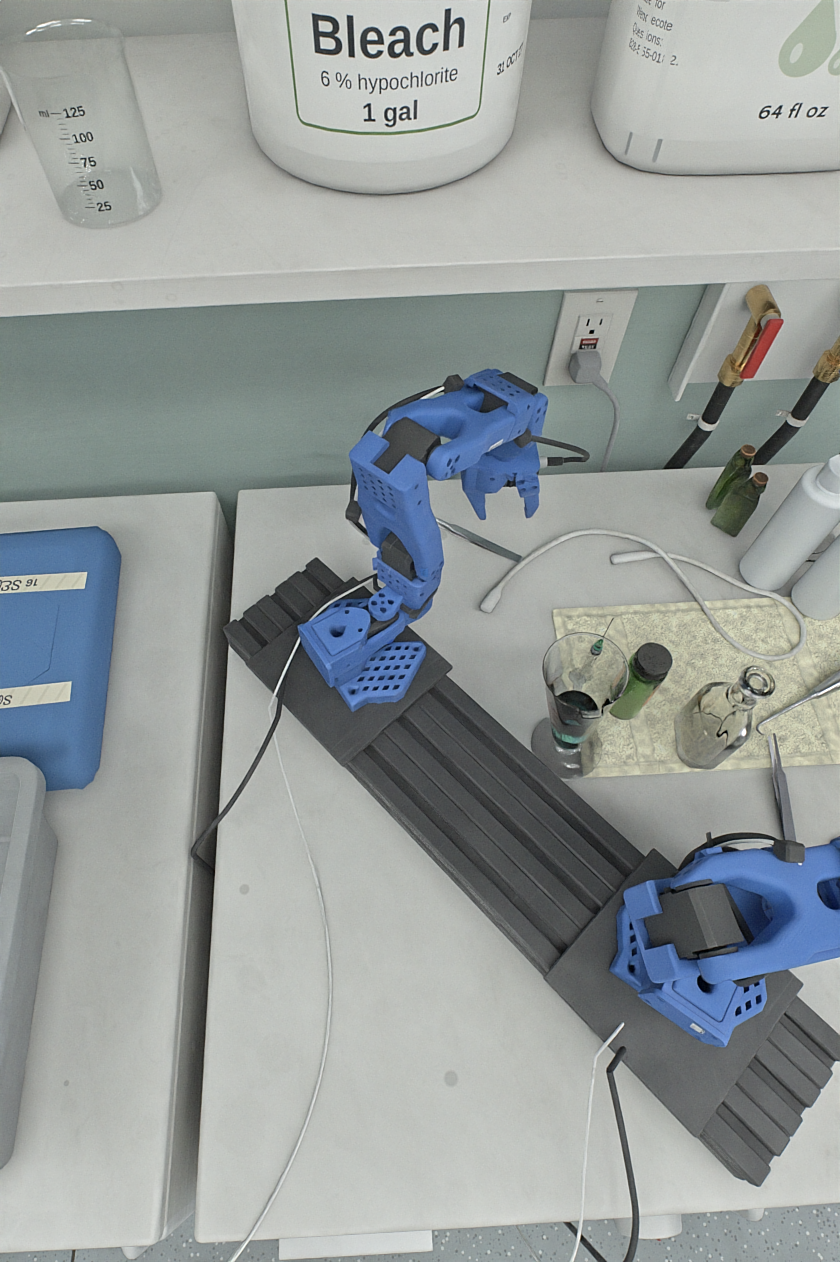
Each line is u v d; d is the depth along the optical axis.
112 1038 0.566
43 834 0.596
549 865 0.592
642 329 0.724
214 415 0.799
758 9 0.318
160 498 0.832
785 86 0.345
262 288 0.359
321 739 0.636
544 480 0.834
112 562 0.748
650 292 0.687
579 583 0.764
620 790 0.655
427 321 0.705
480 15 0.319
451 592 0.762
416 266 0.353
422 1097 0.543
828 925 0.386
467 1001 0.574
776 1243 1.233
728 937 0.373
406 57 0.322
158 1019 0.572
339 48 0.321
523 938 0.559
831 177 0.384
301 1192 0.516
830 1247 1.229
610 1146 0.526
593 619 0.738
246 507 0.823
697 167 0.379
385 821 0.645
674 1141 0.526
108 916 0.611
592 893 0.574
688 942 0.382
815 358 0.758
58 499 0.835
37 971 0.583
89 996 0.581
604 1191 0.513
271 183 0.390
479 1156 0.524
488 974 0.583
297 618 0.711
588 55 0.455
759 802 0.647
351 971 0.586
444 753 0.634
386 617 0.615
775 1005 0.527
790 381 0.793
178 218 0.375
